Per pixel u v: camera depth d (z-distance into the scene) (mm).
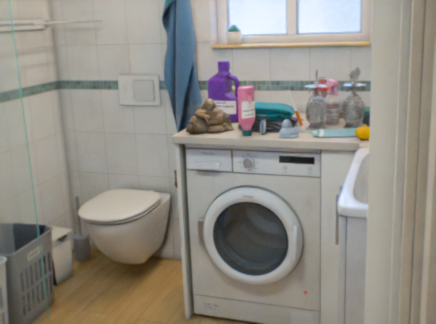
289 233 2324
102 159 3266
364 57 2648
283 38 2851
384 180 587
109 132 3207
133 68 3059
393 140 573
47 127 3161
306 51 2730
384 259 608
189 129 2384
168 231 3238
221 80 2578
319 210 2304
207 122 2405
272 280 2403
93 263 3249
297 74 2772
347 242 1475
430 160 442
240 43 2863
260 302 2499
